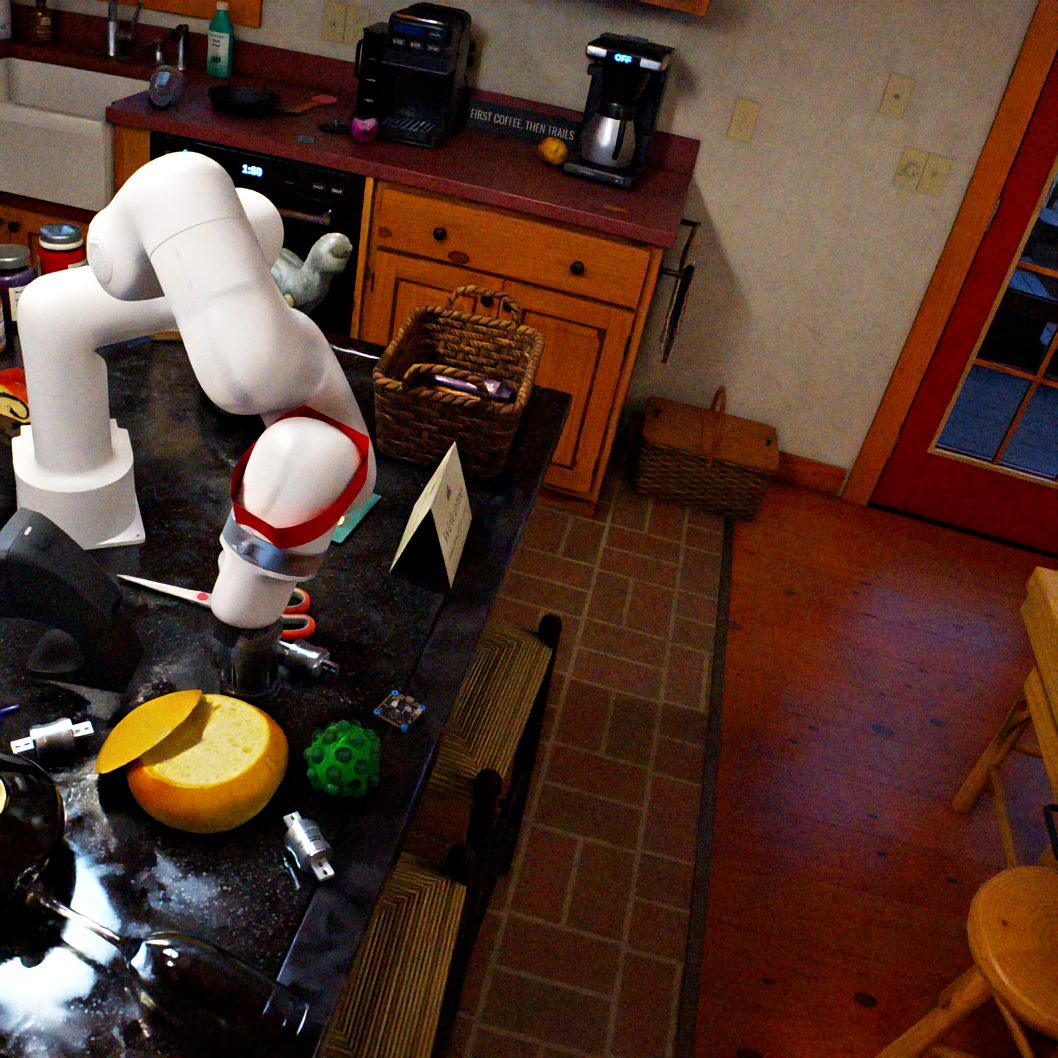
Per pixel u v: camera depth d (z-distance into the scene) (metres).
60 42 2.973
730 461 2.954
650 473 3.032
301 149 2.391
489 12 2.710
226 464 1.193
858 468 3.221
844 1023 1.722
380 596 1.047
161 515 1.090
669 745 2.234
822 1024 1.714
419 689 0.946
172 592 0.980
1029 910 1.443
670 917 1.857
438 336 1.414
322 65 2.864
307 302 1.188
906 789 2.243
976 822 2.191
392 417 1.220
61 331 0.892
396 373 1.299
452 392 1.405
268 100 2.637
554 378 2.615
